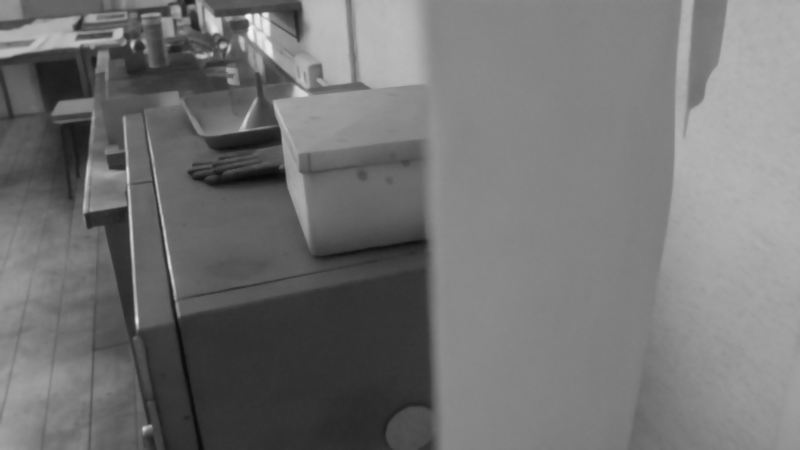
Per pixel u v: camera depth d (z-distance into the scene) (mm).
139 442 2366
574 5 159
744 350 690
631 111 241
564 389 203
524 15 133
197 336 751
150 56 2719
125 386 2652
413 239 860
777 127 608
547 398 187
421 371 857
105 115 2025
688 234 736
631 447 904
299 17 2261
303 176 808
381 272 803
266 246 879
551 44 148
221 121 1386
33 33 5270
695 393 769
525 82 137
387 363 837
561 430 207
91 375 2724
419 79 1375
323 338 799
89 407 2548
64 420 2489
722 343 717
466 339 129
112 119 2034
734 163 661
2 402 2601
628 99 233
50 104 6428
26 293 3347
